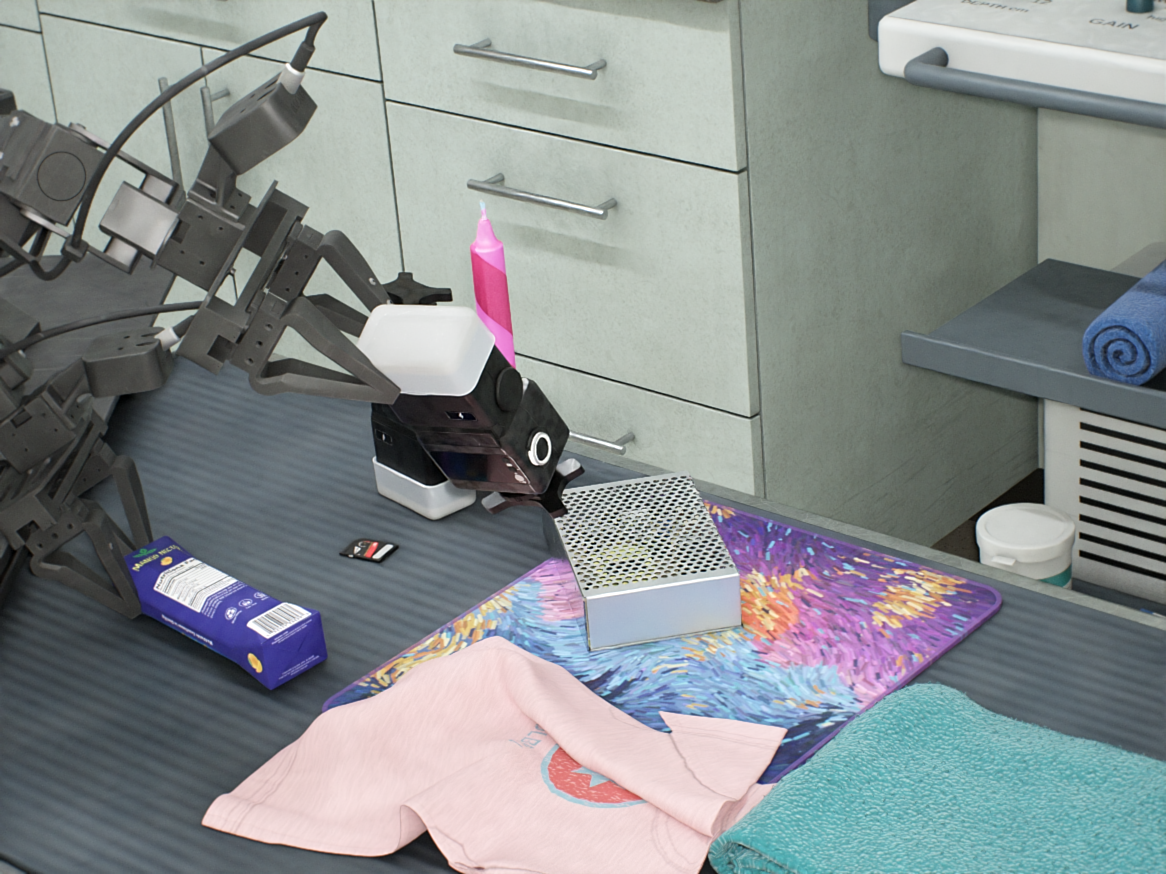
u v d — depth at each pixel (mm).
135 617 1711
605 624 1617
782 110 2769
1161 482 2811
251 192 3248
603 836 1442
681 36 2713
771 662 1595
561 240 2936
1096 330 2577
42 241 1480
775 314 2844
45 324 2064
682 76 2732
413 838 1451
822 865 1370
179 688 1627
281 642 1606
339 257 1469
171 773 1541
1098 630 1607
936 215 3050
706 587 1619
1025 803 1411
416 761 1523
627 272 2890
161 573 1679
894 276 3010
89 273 2153
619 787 1482
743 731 1525
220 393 2013
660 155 2794
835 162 2866
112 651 1673
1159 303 2588
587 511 1707
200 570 1676
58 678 1648
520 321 3028
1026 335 2737
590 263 2921
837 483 3017
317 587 1728
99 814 1508
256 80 3163
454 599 1700
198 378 2041
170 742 1571
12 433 1659
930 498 3186
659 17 2722
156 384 1635
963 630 1612
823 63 2807
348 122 3087
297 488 1859
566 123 2863
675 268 2842
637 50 2758
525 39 2855
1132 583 2887
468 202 3008
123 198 1426
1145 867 1351
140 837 1484
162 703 1612
